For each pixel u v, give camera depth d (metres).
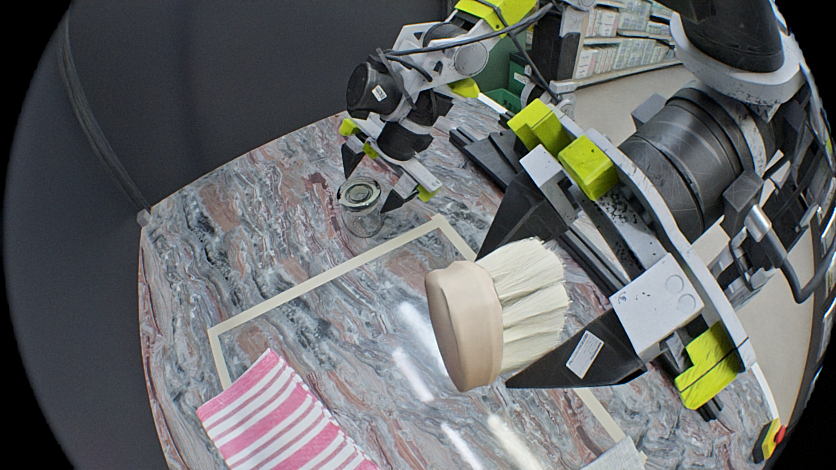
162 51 0.370
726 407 0.271
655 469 0.249
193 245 0.496
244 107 0.578
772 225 0.174
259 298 0.434
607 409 0.321
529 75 0.430
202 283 0.446
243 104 0.571
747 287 0.214
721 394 0.289
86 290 0.260
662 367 0.344
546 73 0.396
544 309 0.100
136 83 0.371
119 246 0.405
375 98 0.309
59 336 0.157
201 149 0.574
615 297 0.090
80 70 0.240
